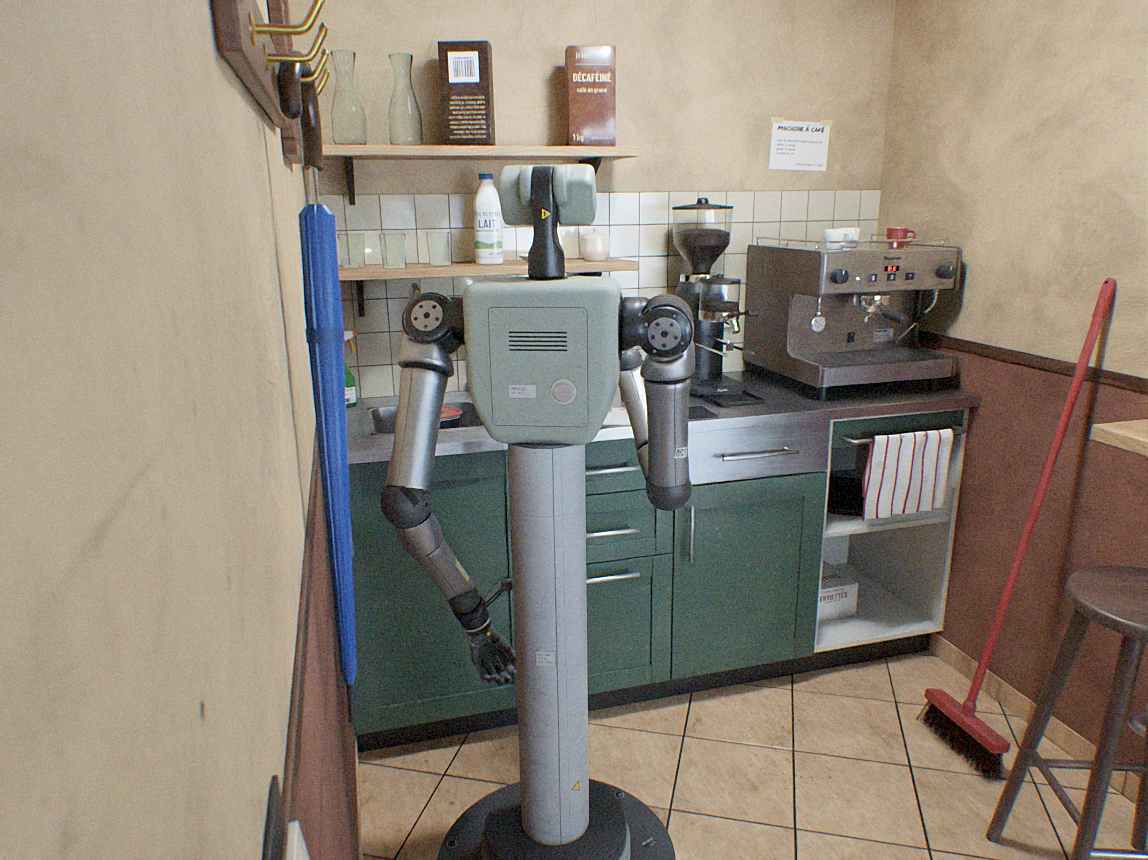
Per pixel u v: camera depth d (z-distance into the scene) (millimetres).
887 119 2766
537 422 1526
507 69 2405
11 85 206
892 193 2773
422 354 1549
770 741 2329
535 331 1480
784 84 2645
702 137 2617
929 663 2710
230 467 502
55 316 222
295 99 938
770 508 2392
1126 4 1916
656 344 1527
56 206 231
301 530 1022
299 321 1392
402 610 2161
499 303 1475
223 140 608
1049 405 2222
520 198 1530
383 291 2463
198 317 439
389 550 2108
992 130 2333
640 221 2623
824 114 2709
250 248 726
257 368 696
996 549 2454
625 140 2553
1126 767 1846
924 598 2762
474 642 1806
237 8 609
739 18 2551
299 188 1881
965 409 2507
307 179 2336
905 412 2401
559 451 1537
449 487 2108
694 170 2638
